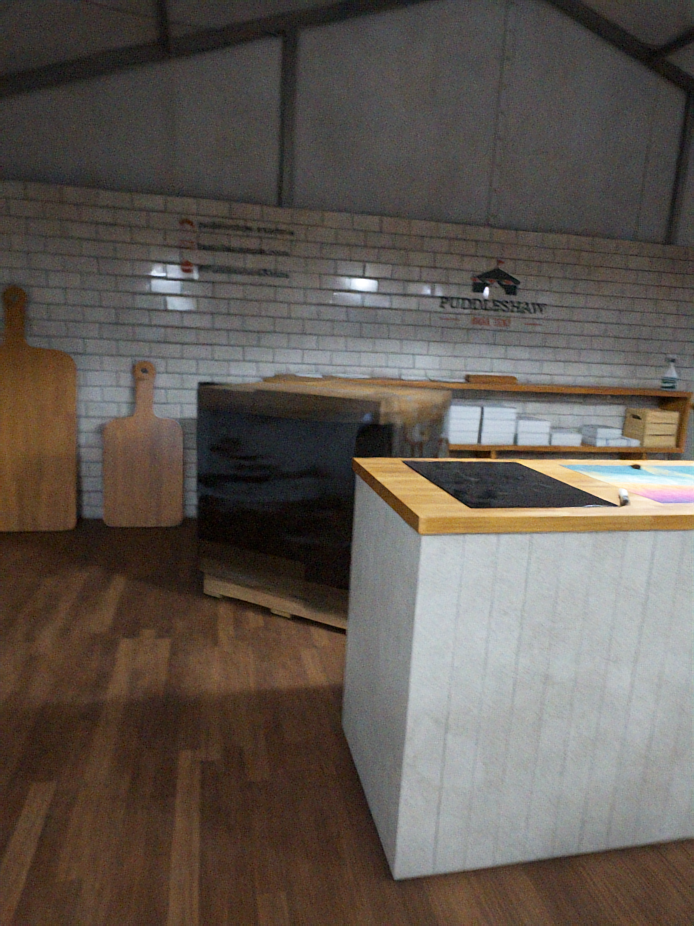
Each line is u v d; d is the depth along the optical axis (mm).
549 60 4330
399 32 4089
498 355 4517
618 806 1594
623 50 4419
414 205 4339
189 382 4098
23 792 1710
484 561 1363
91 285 3854
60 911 1370
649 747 1576
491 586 1380
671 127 4618
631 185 4641
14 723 2001
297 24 3919
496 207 4448
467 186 4387
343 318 4225
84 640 2549
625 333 4697
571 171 4529
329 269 4139
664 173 4681
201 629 2696
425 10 4094
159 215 3854
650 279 4648
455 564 1349
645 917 1431
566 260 4477
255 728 2040
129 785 1757
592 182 4577
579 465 1967
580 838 1591
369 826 1655
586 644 1467
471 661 1409
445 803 1476
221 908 1398
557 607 1428
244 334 4109
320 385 3104
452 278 4328
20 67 3599
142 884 1447
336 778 1829
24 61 3543
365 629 1778
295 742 1981
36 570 3239
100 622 2711
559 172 4511
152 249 3886
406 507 1384
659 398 4875
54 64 3678
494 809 1511
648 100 4536
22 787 1728
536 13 4245
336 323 4222
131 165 3917
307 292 4139
